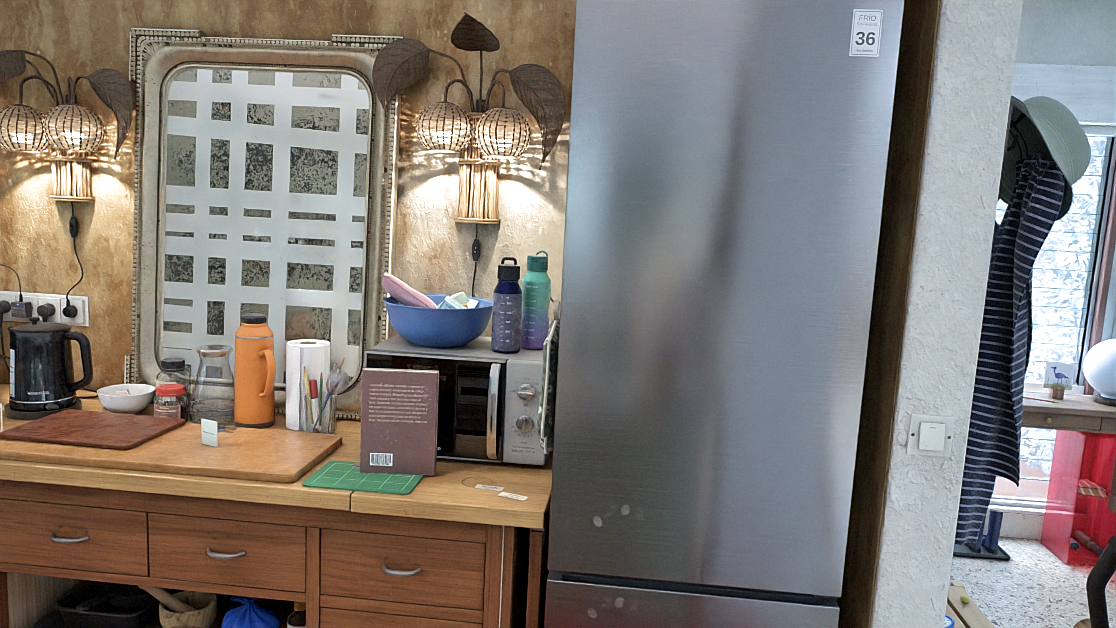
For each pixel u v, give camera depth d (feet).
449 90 7.537
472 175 7.446
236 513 6.150
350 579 6.127
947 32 5.026
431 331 6.662
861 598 5.858
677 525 5.572
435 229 7.731
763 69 5.105
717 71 5.136
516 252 7.680
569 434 5.563
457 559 6.014
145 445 6.473
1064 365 12.515
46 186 8.080
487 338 7.414
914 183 5.285
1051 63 12.356
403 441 6.247
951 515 5.433
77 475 6.084
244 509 6.138
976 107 5.068
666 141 5.228
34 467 6.113
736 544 5.547
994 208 5.142
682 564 5.606
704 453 5.483
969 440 5.631
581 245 5.376
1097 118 12.304
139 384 7.773
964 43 5.024
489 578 5.980
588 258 5.383
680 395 5.445
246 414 7.250
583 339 5.462
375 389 6.180
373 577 6.105
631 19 5.147
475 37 7.157
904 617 5.562
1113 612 10.972
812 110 5.109
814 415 5.371
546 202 7.586
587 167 5.302
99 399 7.414
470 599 6.047
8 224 8.178
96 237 8.099
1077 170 5.197
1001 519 12.581
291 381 7.263
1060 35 12.290
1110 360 12.060
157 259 7.847
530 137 7.220
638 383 5.464
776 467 5.445
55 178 7.883
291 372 7.253
